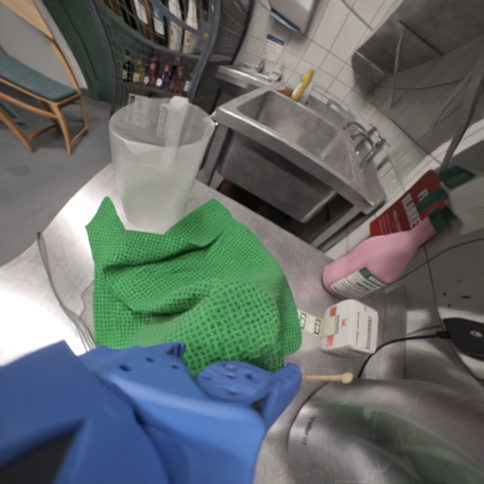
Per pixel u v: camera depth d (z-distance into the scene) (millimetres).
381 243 246
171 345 109
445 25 486
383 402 129
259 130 566
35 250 187
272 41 993
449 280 234
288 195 762
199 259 278
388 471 104
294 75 1190
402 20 530
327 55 952
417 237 203
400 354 261
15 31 1301
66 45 1444
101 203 253
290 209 812
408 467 99
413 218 377
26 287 164
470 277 213
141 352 56
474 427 98
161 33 849
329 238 870
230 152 707
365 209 625
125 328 200
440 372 210
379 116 802
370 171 701
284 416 206
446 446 96
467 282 213
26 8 892
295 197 756
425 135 433
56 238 210
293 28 865
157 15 800
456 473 91
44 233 203
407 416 110
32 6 887
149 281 230
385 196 554
